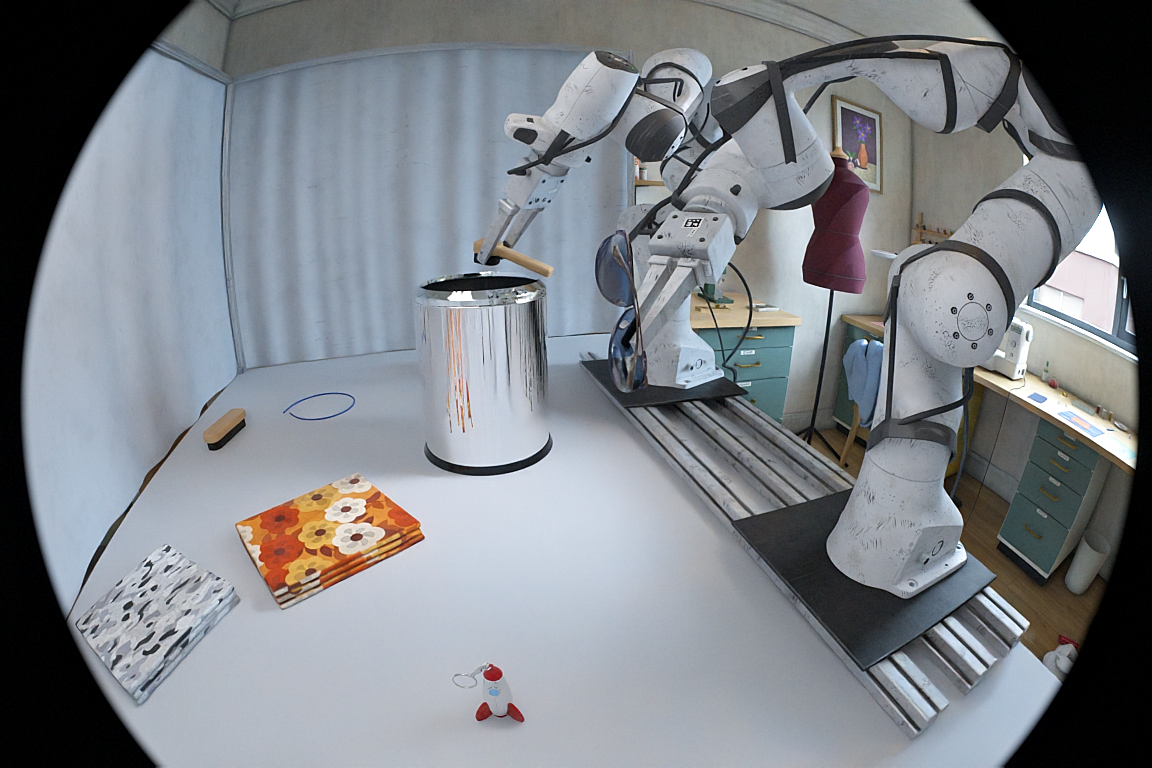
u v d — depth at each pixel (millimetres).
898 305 450
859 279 2143
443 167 1365
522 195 710
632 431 1014
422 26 1681
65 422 474
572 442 969
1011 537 1632
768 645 497
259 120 1116
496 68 1279
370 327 1477
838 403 2971
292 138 1179
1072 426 1274
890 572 489
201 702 348
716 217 510
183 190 905
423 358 814
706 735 393
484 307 749
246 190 1196
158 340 847
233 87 1018
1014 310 329
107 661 309
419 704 422
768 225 2464
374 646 489
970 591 458
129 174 613
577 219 1539
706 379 1142
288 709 380
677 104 728
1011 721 293
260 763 306
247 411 1078
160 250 815
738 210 528
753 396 2188
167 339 884
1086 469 1205
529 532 708
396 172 1330
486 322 760
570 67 1336
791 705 413
